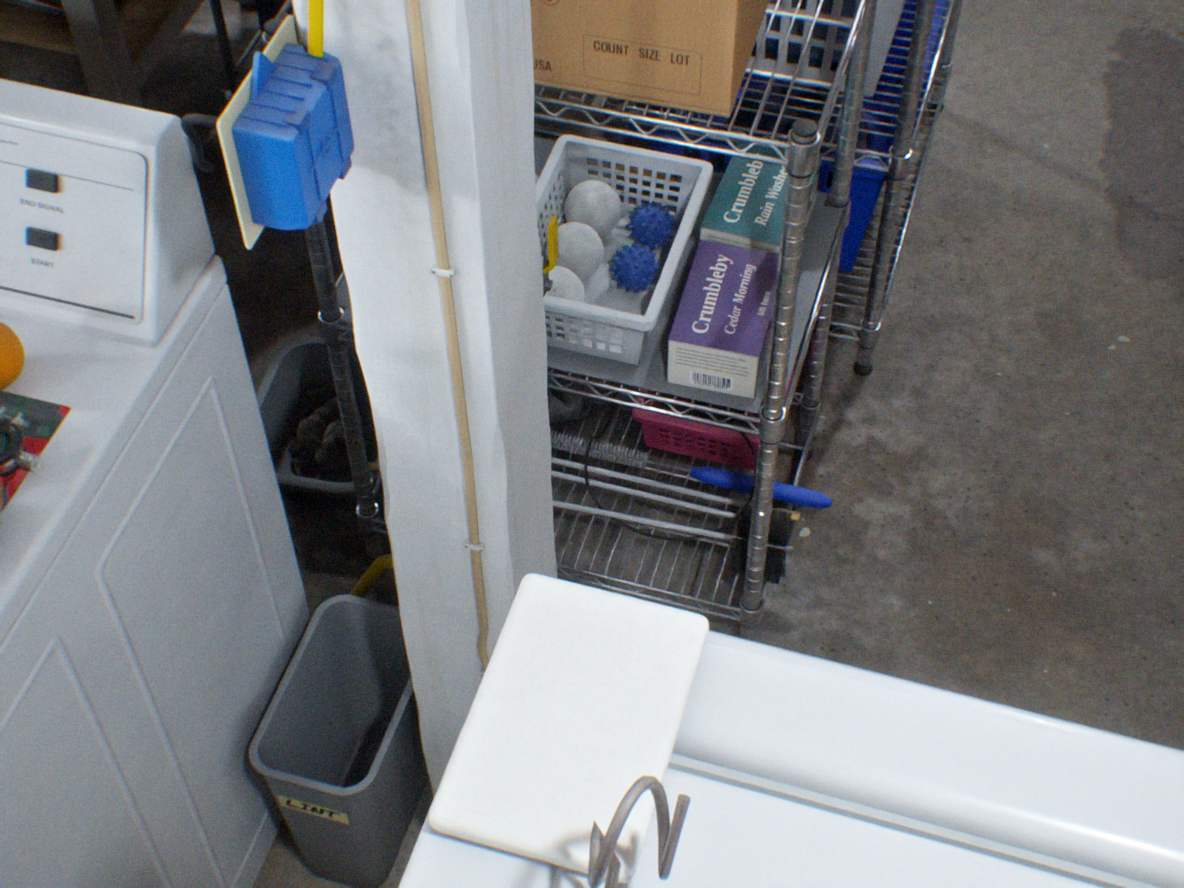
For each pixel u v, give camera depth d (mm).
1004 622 2499
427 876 638
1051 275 2945
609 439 2727
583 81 1751
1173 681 2435
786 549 2361
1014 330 2865
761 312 2049
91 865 1734
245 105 1236
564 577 2436
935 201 3066
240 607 1961
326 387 2788
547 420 1762
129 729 1746
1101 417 2743
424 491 1688
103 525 1587
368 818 2080
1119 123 3190
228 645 1952
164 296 1612
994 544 2588
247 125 1223
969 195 3075
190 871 2000
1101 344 2842
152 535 1693
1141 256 2970
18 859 1579
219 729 1985
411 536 1758
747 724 678
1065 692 2425
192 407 1714
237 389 1813
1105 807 655
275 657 2111
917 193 3080
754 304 2057
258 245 3017
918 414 2752
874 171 2556
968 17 3397
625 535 2606
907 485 2661
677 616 693
